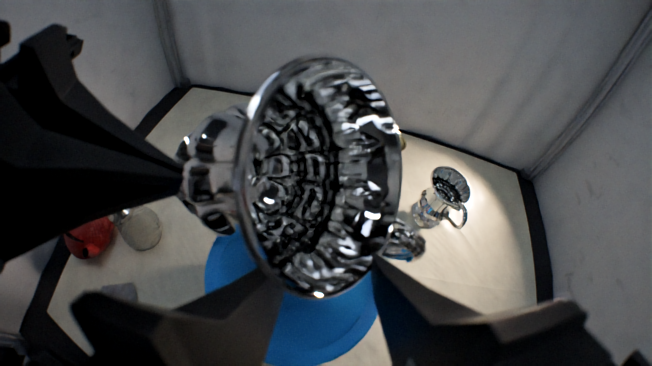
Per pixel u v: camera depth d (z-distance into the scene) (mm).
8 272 200
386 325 80
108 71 421
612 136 325
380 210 125
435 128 661
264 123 155
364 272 104
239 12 502
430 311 56
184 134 590
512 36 381
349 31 502
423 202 478
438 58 492
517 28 362
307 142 140
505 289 437
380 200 126
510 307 412
